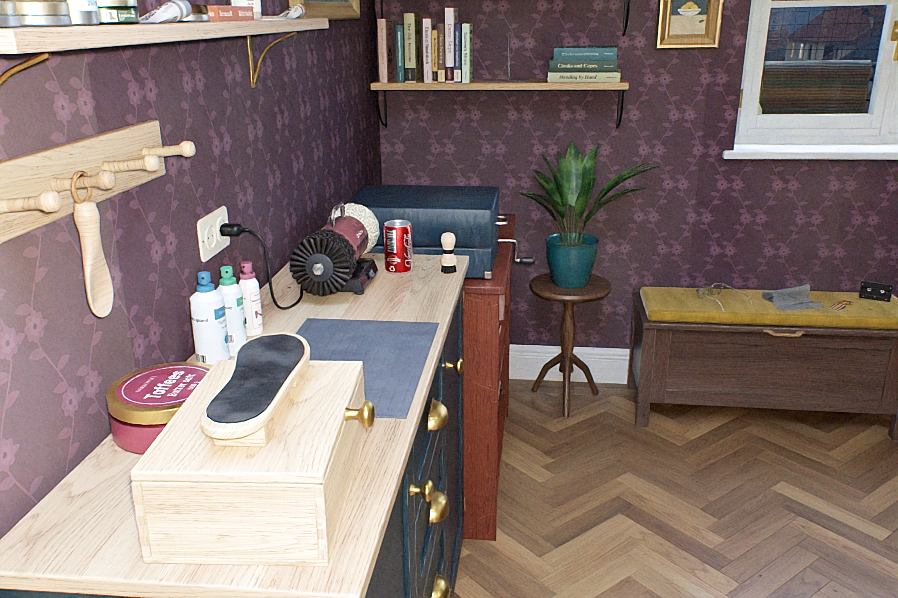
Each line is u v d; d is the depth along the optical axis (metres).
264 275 1.913
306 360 1.049
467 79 2.909
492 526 2.396
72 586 0.908
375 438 1.182
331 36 2.443
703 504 2.582
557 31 2.994
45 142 1.066
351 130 2.728
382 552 1.112
